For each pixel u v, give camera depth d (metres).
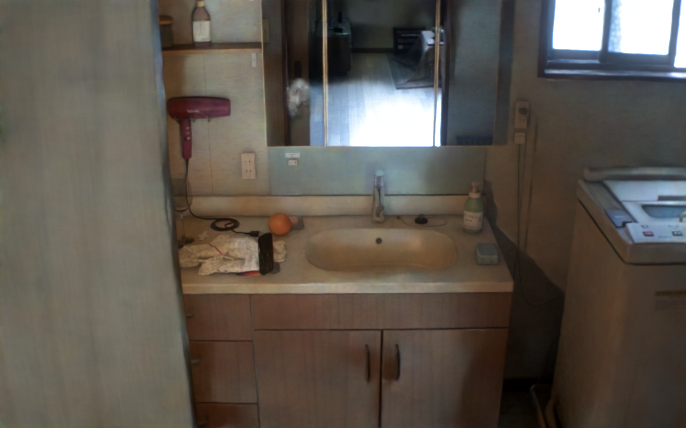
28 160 0.763
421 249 2.685
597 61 2.676
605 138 2.684
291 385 2.483
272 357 2.441
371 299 2.354
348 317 2.380
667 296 2.214
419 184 2.748
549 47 2.647
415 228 2.684
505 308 2.365
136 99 0.738
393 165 2.721
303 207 2.780
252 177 2.730
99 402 0.882
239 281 2.340
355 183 2.749
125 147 0.758
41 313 0.835
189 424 0.892
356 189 2.758
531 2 2.500
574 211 2.797
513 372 3.078
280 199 2.769
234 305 2.367
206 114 2.571
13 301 0.829
